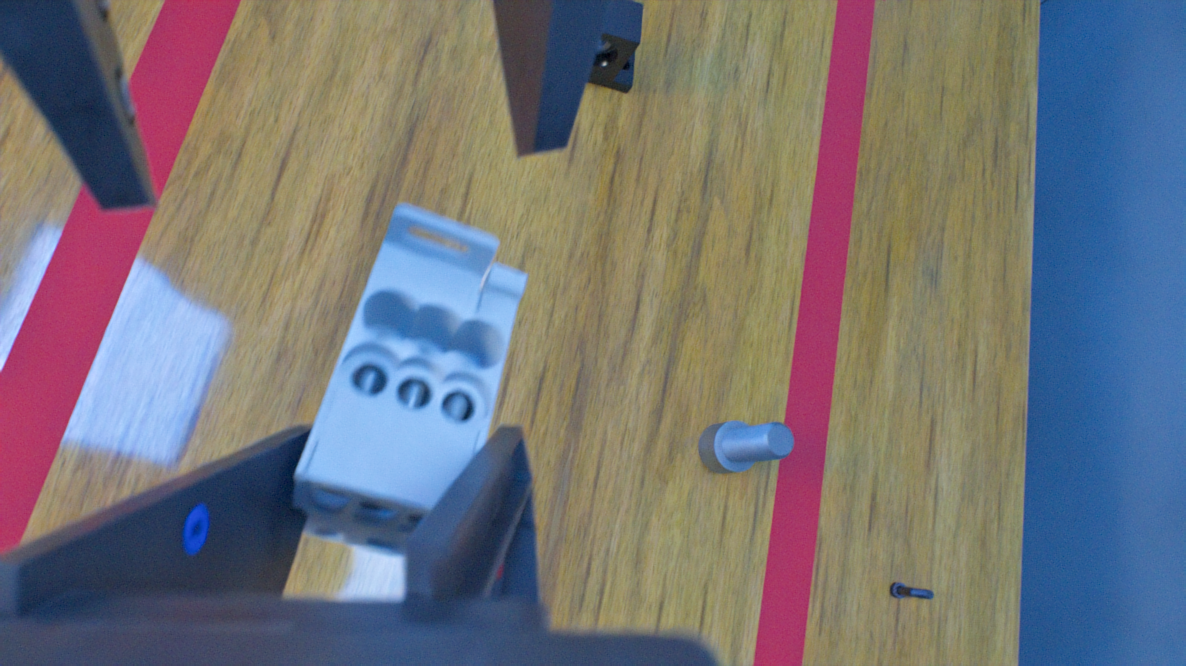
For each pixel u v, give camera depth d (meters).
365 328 0.136
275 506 0.134
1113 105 0.923
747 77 0.542
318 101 0.430
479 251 0.143
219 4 0.421
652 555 0.444
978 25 0.641
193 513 0.107
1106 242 0.872
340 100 0.434
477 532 0.112
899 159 0.577
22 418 0.350
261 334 0.394
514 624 0.076
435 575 0.085
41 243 0.368
